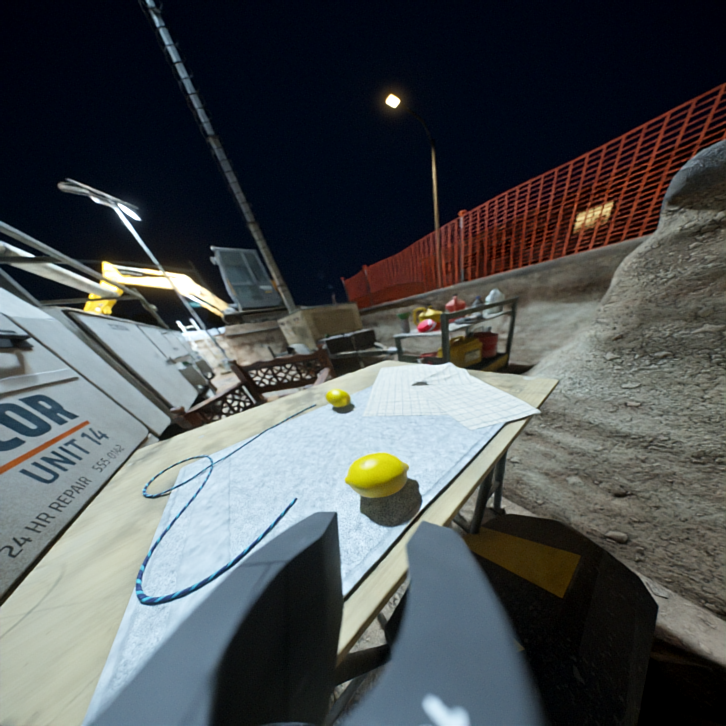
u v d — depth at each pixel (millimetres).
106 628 137
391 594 134
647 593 288
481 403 328
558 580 295
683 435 491
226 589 54
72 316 890
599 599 265
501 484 560
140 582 157
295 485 230
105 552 194
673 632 411
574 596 267
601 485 577
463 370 494
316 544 74
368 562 145
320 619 69
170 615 136
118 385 905
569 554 328
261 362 1292
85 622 143
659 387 525
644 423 538
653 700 288
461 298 2602
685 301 461
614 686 207
